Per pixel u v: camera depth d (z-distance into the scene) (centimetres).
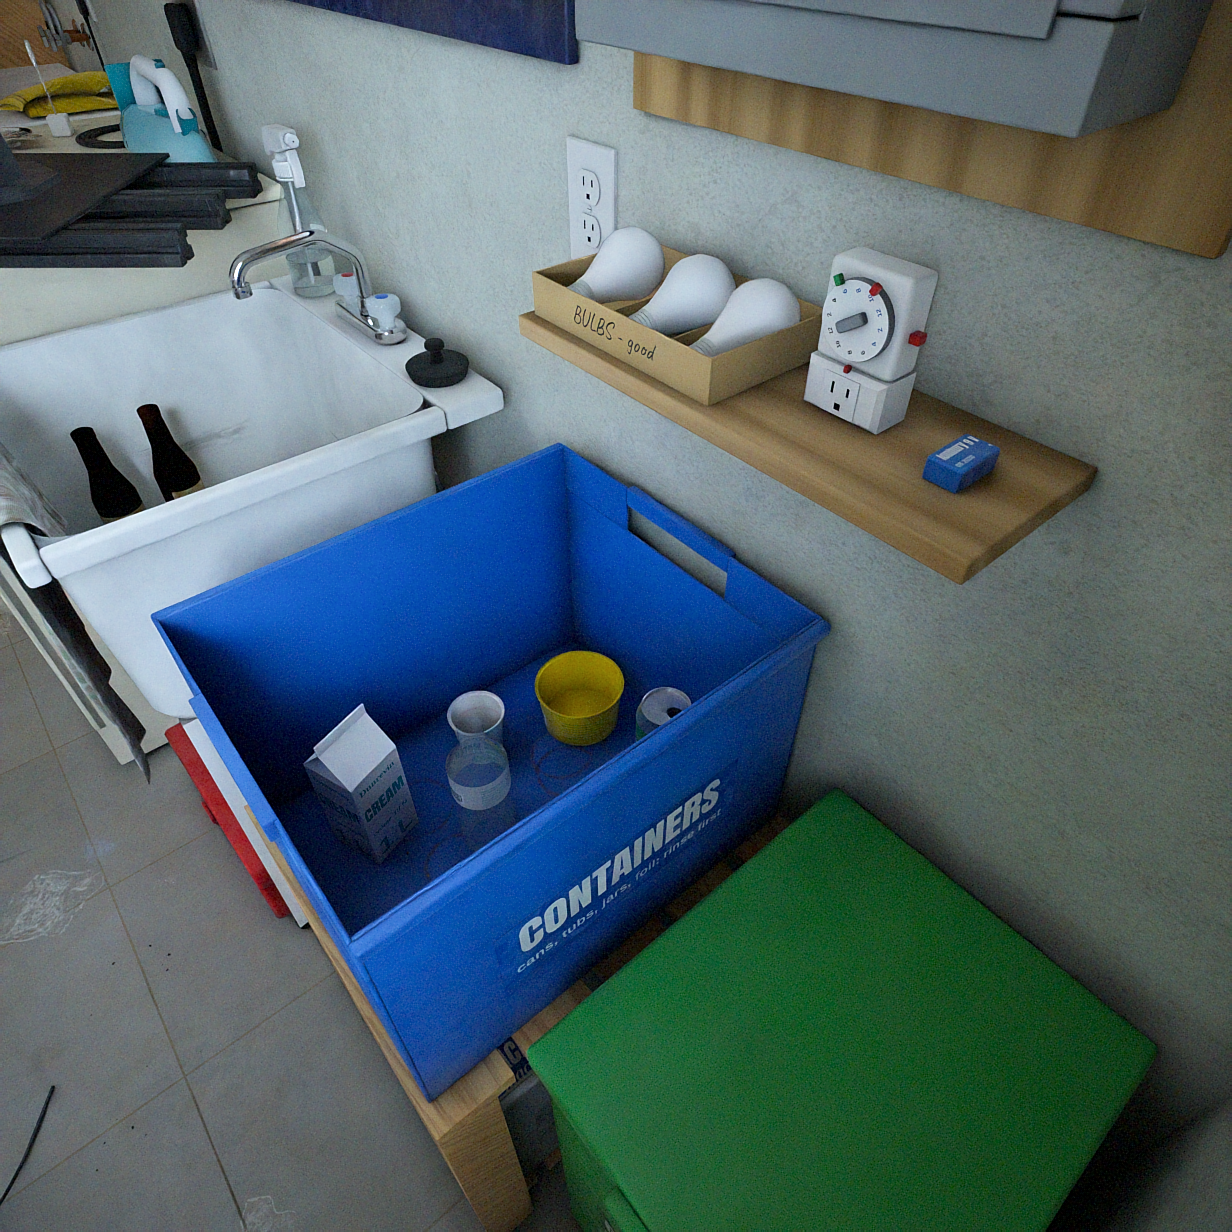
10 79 185.8
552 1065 64.1
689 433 81.9
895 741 78.4
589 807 63.9
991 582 61.7
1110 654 56.7
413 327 121.1
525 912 66.3
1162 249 43.8
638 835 73.0
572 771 101.1
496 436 115.8
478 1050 75.2
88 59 195.9
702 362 55.6
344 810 85.9
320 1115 117.3
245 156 143.5
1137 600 53.5
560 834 63.1
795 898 74.5
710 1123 61.1
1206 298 43.2
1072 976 73.8
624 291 67.8
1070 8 33.4
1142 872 62.8
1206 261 42.5
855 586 73.2
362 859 92.1
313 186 126.5
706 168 65.3
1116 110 36.3
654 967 69.8
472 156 89.7
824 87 43.2
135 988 130.6
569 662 107.5
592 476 94.6
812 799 94.1
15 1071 121.5
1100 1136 60.7
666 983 68.8
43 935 137.0
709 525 86.1
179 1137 115.3
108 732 155.1
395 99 96.8
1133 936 66.3
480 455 122.8
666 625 96.6
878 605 72.0
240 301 125.0
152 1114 117.4
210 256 123.7
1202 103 38.9
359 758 83.1
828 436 54.3
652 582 94.7
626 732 105.7
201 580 90.5
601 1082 63.2
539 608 109.7
